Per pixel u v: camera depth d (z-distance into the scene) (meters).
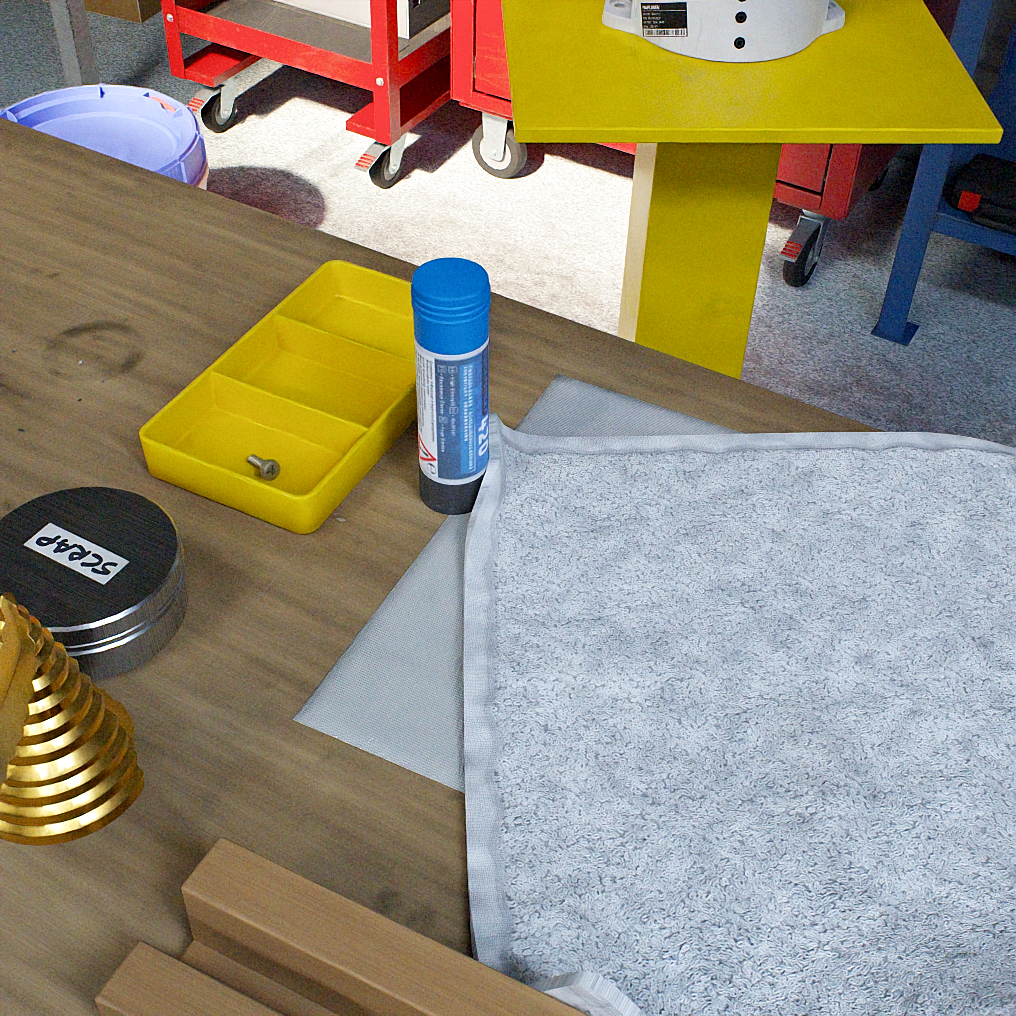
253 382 0.559
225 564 0.488
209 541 0.496
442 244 2.246
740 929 0.385
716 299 1.202
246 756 0.429
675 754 0.428
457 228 2.282
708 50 1.030
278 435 0.535
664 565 0.487
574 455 0.528
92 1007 0.368
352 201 2.334
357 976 0.341
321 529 0.502
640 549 0.492
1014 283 2.210
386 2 2.087
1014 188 1.905
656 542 0.495
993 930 0.383
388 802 0.418
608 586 0.479
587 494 0.513
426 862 0.403
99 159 0.687
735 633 0.464
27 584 0.440
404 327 0.588
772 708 0.442
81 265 0.619
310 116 2.543
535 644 0.457
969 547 0.498
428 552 0.494
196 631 0.465
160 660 0.455
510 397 0.560
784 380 2.011
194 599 0.475
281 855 0.404
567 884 0.394
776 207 2.357
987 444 0.544
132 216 0.650
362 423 0.542
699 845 0.404
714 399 0.563
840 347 2.073
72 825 0.373
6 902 0.390
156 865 0.400
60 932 0.384
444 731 0.437
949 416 1.962
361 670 0.454
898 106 0.990
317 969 0.348
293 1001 0.363
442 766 0.427
